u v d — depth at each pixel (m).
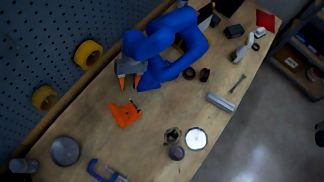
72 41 0.713
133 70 0.793
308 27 1.925
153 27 0.683
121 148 0.971
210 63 1.210
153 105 1.071
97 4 0.694
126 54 0.715
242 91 1.172
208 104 1.114
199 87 1.143
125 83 1.094
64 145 0.915
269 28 1.388
